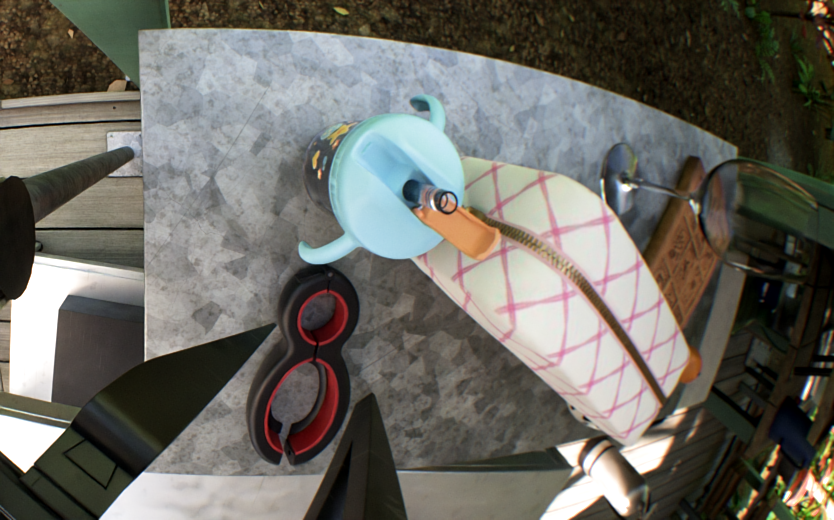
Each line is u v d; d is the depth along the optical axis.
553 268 0.154
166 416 0.099
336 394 0.319
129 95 1.087
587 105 0.219
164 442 0.093
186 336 0.355
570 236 0.146
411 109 0.267
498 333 0.198
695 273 0.200
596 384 0.154
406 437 0.346
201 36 0.283
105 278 1.125
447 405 0.329
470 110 0.255
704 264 0.192
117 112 1.135
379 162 0.199
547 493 0.428
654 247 0.220
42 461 0.094
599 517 1.189
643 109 0.196
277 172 0.303
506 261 0.179
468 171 0.236
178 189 0.320
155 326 0.357
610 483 0.887
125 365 1.077
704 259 0.191
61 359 1.104
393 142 0.186
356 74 0.269
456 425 0.333
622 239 0.130
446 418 0.333
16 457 0.552
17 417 0.534
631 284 0.133
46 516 0.088
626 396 0.149
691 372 0.203
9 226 0.259
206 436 0.381
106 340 1.065
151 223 0.332
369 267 0.309
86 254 1.273
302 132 0.290
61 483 0.092
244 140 0.300
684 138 0.181
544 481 0.424
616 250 0.132
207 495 0.519
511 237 0.179
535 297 0.160
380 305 0.316
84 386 1.117
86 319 1.057
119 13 0.346
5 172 1.241
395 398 0.337
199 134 0.305
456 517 0.469
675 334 0.128
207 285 0.338
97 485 0.092
